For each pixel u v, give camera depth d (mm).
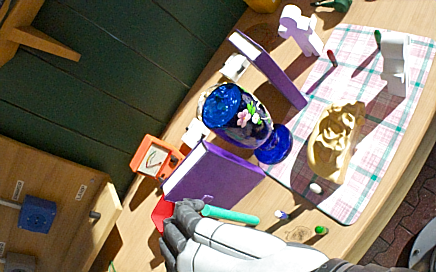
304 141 380
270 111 451
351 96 349
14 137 454
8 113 426
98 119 557
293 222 345
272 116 443
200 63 642
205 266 146
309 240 318
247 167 365
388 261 845
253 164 402
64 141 530
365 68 346
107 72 521
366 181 293
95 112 545
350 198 300
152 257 516
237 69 525
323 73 398
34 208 471
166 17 534
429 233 741
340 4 389
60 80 467
